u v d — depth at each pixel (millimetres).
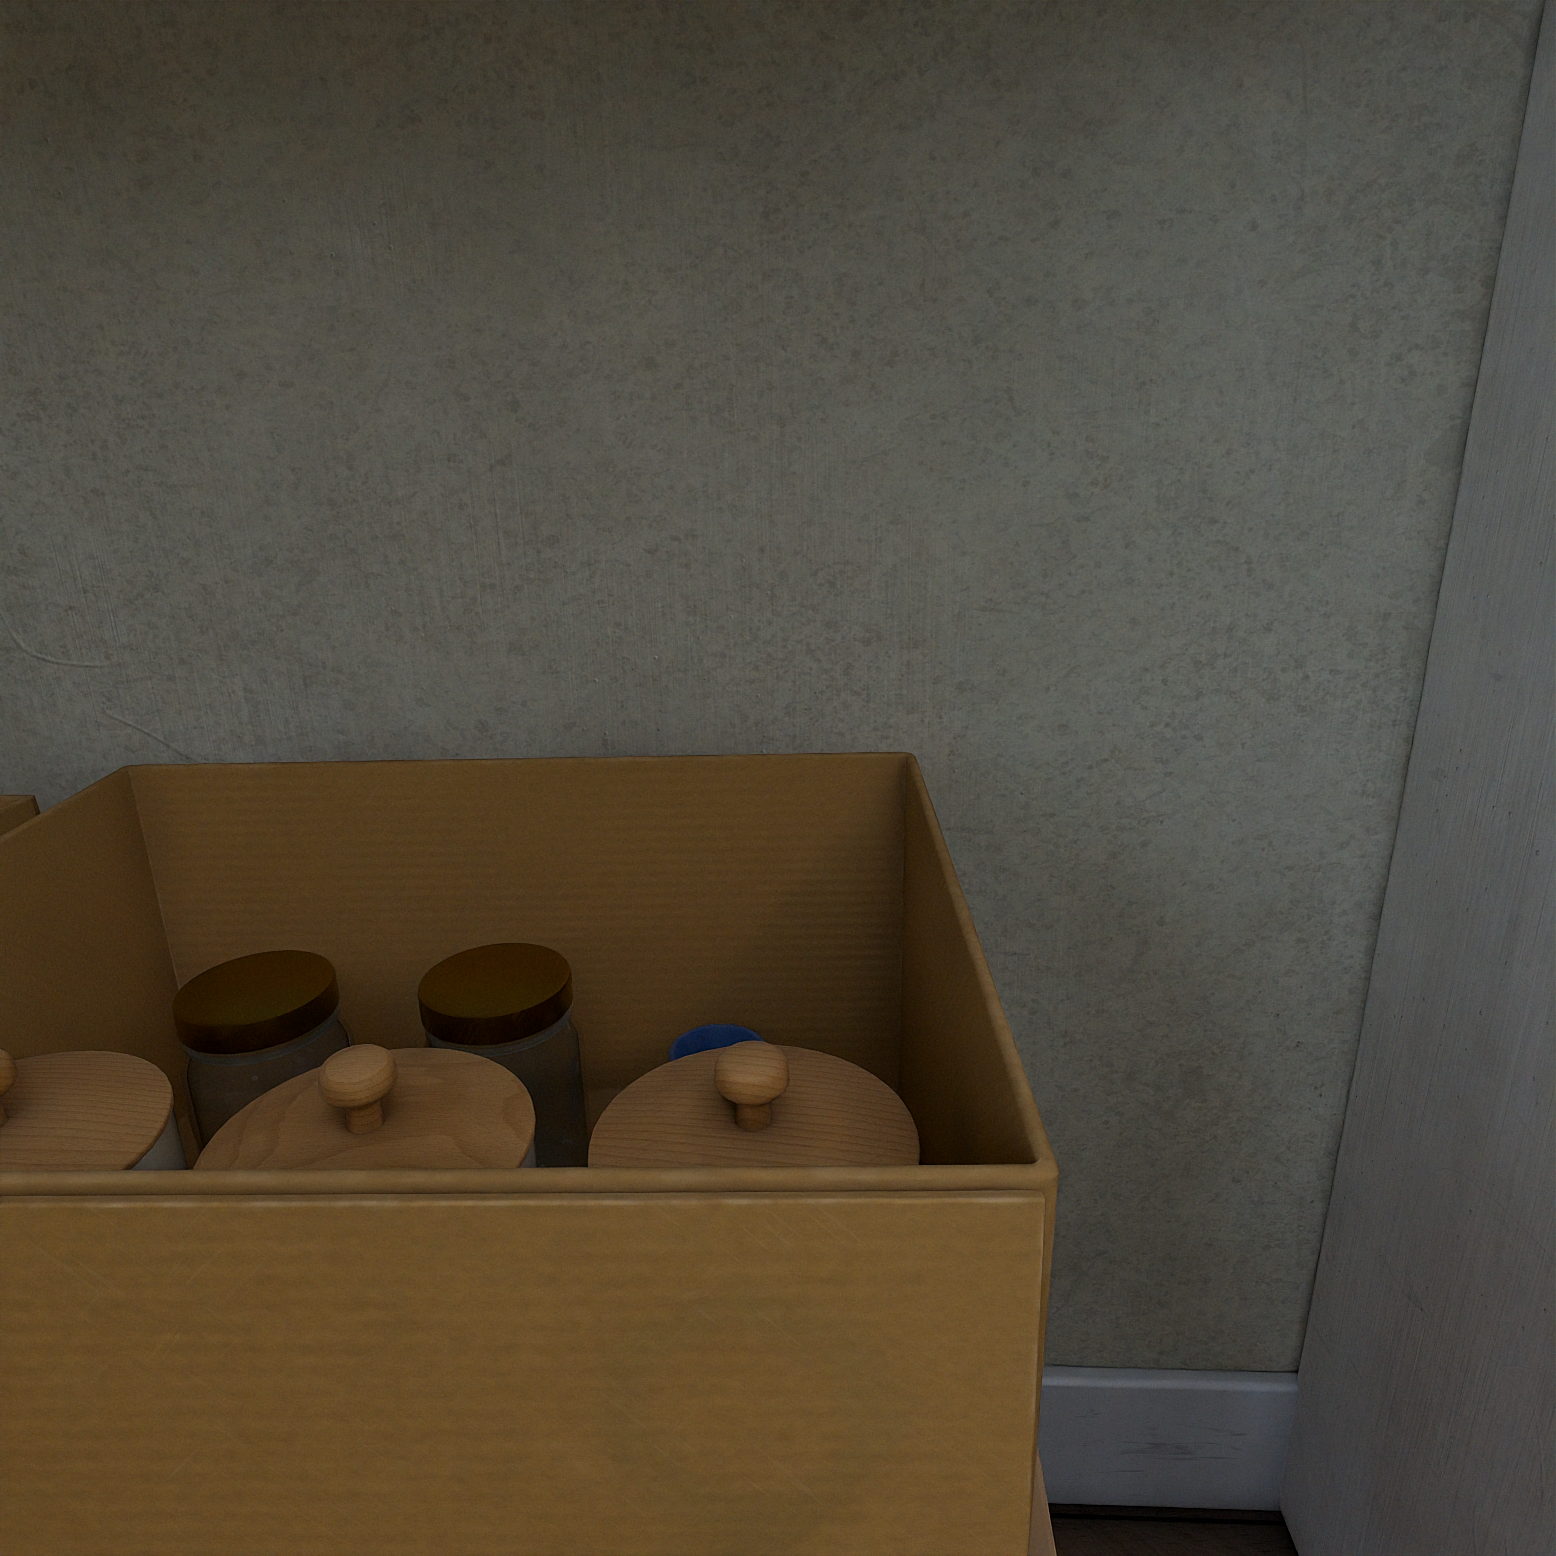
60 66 532
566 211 541
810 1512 269
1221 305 539
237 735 644
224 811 555
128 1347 261
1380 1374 633
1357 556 575
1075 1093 694
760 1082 331
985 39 508
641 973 582
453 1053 398
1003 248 536
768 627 605
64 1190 257
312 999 490
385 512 596
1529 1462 498
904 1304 253
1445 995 565
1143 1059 683
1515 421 505
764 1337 256
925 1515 268
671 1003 587
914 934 512
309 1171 257
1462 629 548
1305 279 533
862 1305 253
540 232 545
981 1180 251
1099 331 546
